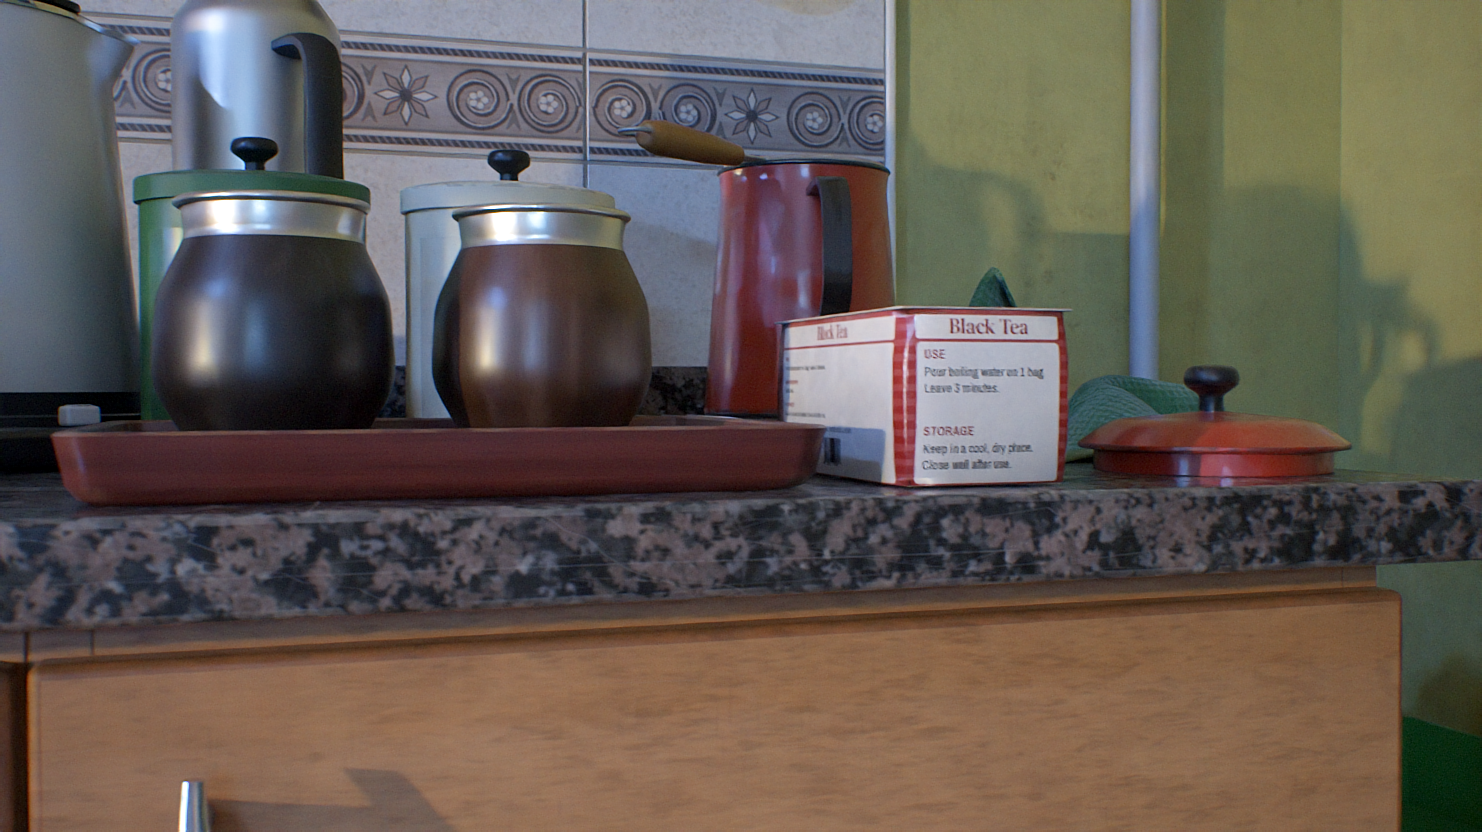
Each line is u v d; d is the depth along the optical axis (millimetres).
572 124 1032
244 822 426
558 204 535
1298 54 1234
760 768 477
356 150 988
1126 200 1185
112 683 414
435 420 608
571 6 1030
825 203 796
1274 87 1227
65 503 436
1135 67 1148
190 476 422
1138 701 521
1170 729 526
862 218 856
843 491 480
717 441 471
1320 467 564
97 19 934
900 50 1119
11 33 652
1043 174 1160
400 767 440
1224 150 1213
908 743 493
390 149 993
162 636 435
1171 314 1200
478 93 1011
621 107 1043
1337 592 552
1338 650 548
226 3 755
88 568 386
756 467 477
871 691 488
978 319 496
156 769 419
